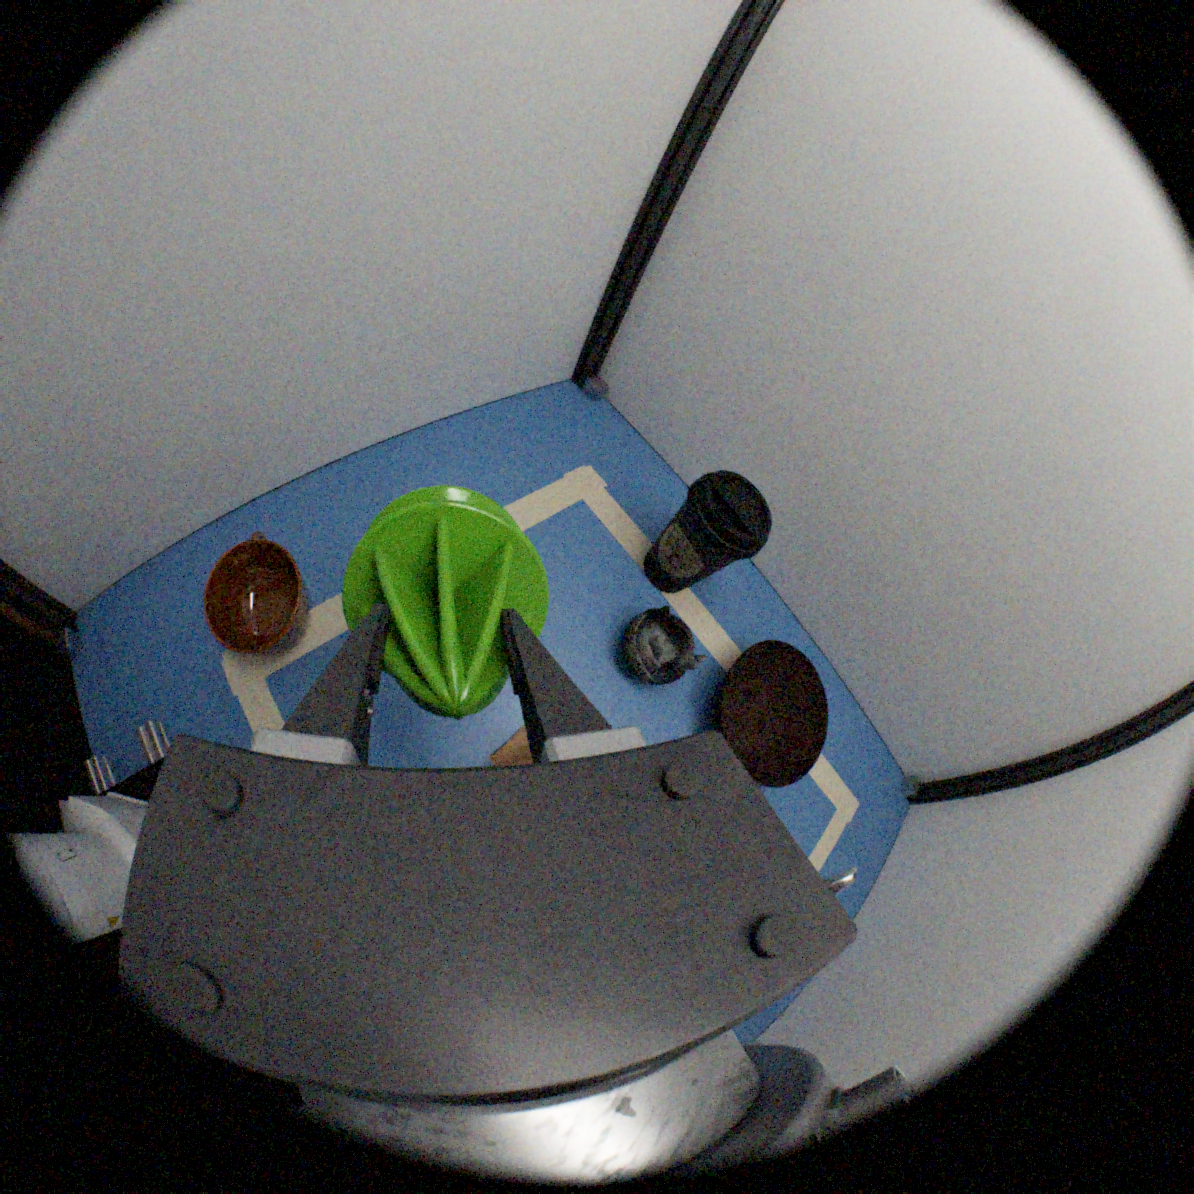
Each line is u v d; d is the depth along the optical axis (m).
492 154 0.225
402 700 0.308
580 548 0.456
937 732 0.349
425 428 0.476
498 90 0.169
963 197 0.136
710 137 0.279
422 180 0.213
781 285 0.332
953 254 0.178
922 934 0.138
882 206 0.205
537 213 0.311
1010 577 0.237
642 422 0.584
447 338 0.386
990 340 0.188
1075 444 0.142
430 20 0.085
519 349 0.481
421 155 0.192
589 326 0.531
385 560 0.126
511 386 0.537
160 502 0.233
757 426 0.440
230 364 0.219
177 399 0.193
